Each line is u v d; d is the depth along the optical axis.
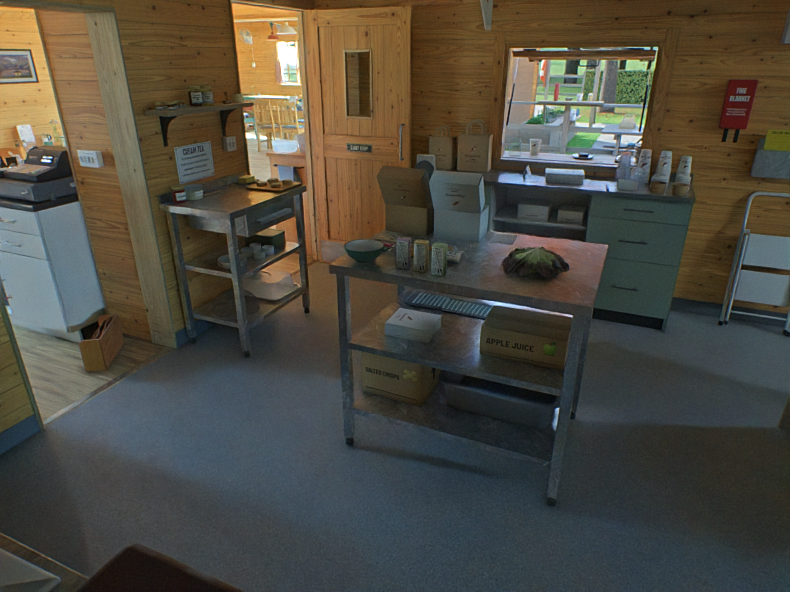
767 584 1.837
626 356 3.242
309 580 1.857
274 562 1.924
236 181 3.520
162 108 2.864
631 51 3.426
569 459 2.412
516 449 2.145
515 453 2.132
